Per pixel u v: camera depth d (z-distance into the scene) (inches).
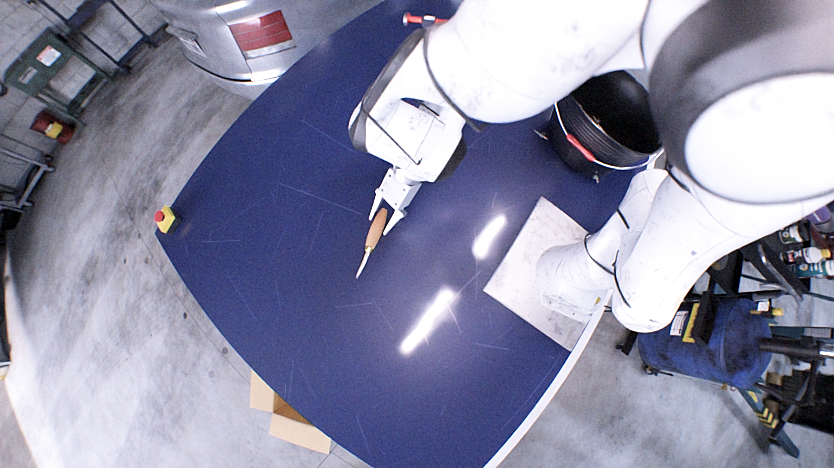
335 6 33.70
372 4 38.79
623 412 46.60
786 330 29.29
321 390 23.13
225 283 25.63
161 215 24.58
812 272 19.28
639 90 22.19
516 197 27.63
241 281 25.70
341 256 26.34
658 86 3.06
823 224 16.52
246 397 48.86
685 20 2.19
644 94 21.88
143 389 47.25
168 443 43.74
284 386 23.10
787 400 17.84
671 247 8.23
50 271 55.45
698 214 6.21
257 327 24.55
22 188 60.31
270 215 27.44
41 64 47.21
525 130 29.67
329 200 27.72
